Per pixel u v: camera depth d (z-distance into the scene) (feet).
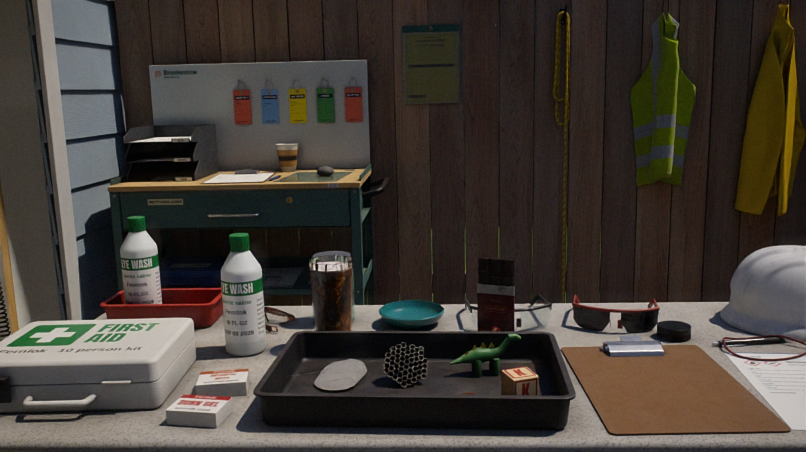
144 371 3.349
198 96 9.944
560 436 3.042
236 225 8.687
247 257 4.005
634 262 10.266
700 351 3.941
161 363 3.421
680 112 9.695
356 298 8.780
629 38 9.697
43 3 8.074
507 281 4.100
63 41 8.695
